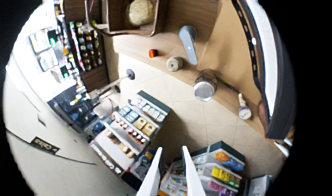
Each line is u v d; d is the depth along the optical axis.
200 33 0.292
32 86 1.699
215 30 0.247
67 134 3.238
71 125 4.195
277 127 0.065
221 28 0.228
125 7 0.351
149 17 0.333
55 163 1.130
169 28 0.352
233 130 1.233
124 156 1.454
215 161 1.537
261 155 0.932
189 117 1.753
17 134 0.486
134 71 1.940
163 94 1.830
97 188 1.774
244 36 0.186
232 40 0.228
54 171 0.918
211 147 1.706
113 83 1.736
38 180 0.421
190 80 0.457
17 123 0.579
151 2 0.275
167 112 1.818
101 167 3.929
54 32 0.988
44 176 0.593
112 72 2.528
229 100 0.372
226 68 0.308
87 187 1.445
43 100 2.328
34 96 1.778
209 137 1.700
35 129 1.128
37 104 1.808
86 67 1.855
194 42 0.331
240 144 1.241
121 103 3.445
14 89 0.696
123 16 0.417
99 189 1.804
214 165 1.239
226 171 1.113
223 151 1.324
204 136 1.781
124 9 0.363
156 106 1.881
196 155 2.055
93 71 2.161
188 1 0.224
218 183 0.990
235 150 1.364
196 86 0.288
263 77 0.139
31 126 1.018
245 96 0.304
